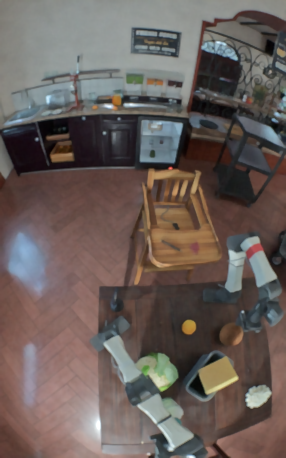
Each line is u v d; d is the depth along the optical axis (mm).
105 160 2426
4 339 1253
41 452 627
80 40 1356
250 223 2155
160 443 322
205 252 1009
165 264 947
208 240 1056
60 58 1530
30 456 555
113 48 1511
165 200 1372
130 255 1837
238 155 1722
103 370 667
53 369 1178
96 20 1133
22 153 2162
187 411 550
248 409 512
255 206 2346
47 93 1929
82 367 1220
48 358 1228
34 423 828
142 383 432
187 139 2678
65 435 811
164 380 560
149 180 1194
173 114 1841
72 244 1875
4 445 548
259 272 559
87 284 1645
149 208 1194
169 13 1059
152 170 1145
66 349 1295
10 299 1483
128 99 1983
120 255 1832
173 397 597
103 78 1864
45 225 1995
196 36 1314
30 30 1045
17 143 2013
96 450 748
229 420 492
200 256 994
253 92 3879
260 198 2461
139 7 998
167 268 1415
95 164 2545
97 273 1713
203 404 566
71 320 1445
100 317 809
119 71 1694
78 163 2504
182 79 1890
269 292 499
